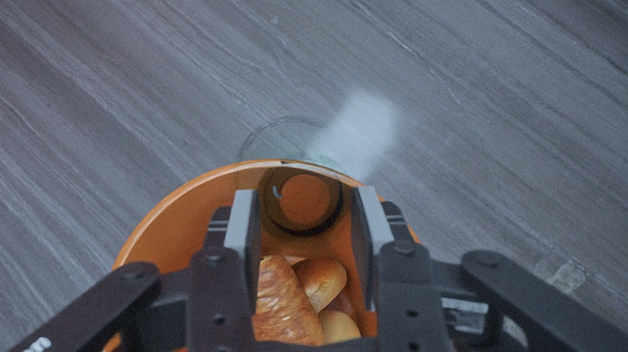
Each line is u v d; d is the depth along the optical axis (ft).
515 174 2.327
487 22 2.531
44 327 0.339
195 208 1.470
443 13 2.542
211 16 2.525
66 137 2.354
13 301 2.160
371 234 0.447
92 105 2.397
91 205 2.272
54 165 2.319
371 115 2.396
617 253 2.237
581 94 2.435
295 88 2.428
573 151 2.359
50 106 2.394
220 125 2.376
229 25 2.513
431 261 0.430
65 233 2.239
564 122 2.396
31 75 2.435
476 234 2.254
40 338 0.329
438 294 0.335
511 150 2.357
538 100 2.424
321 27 2.515
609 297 2.187
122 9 2.532
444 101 2.418
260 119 2.386
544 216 2.278
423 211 2.279
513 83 2.446
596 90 2.441
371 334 1.887
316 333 1.720
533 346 0.341
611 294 2.190
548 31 2.522
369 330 1.921
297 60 2.467
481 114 2.402
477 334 0.399
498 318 0.396
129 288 0.377
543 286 0.367
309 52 2.478
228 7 2.539
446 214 2.276
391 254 0.411
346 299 2.168
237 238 0.446
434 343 0.293
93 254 2.216
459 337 0.407
